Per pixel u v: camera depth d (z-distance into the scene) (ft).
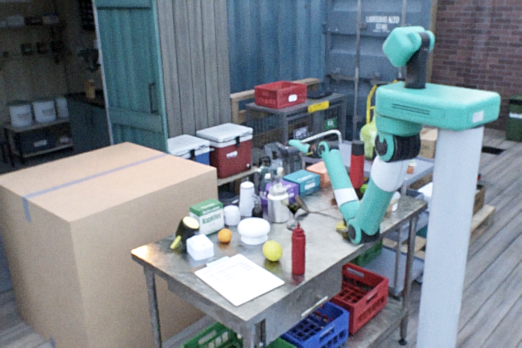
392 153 4.992
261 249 6.830
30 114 19.591
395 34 4.694
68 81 21.376
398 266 9.708
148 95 10.983
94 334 8.088
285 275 6.190
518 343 9.138
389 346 9.113
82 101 16.424
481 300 10.404
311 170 8.998
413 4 14.624
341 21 16.582
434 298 5.005
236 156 13.750
